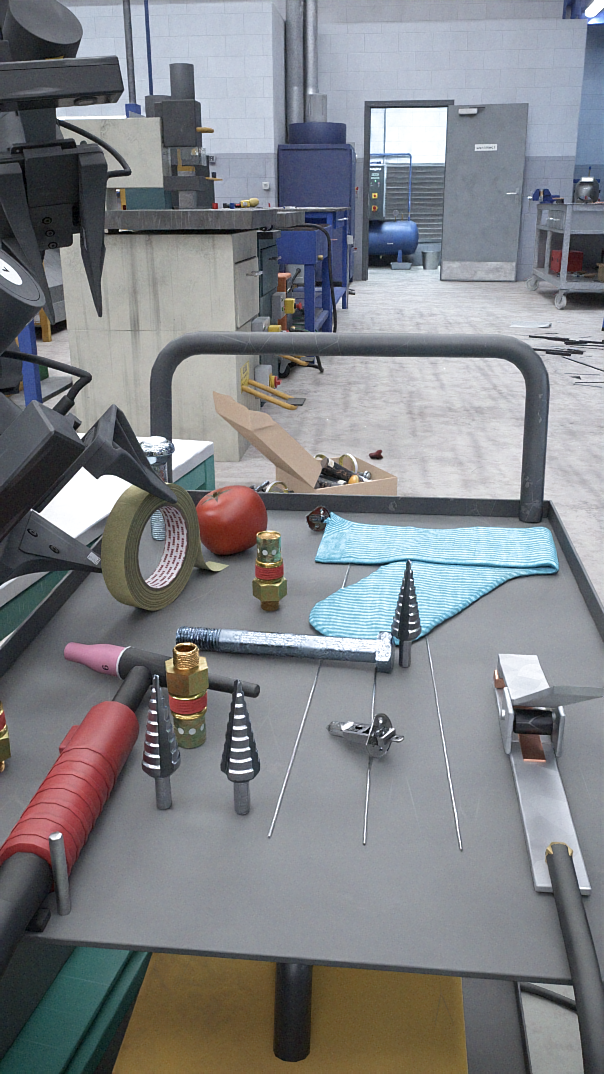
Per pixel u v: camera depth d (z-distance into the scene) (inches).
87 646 22.69
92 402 136.84
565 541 30.39
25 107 26.40
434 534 31.51
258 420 108.32
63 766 17.18
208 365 133.03
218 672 23.05
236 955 14.46
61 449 18.67
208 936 14.76
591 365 217.23
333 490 115.78
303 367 216.38
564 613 26.25
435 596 26.91
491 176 426.72
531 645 24.37
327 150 393.86
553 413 168.34
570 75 413.90
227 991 22.83
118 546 24.64
